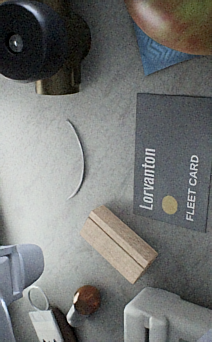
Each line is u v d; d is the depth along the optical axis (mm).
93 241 276
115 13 239
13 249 184
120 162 264
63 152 293
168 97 231
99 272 301
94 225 272
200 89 219
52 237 324
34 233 337
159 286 270
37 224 332
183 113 227
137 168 256
